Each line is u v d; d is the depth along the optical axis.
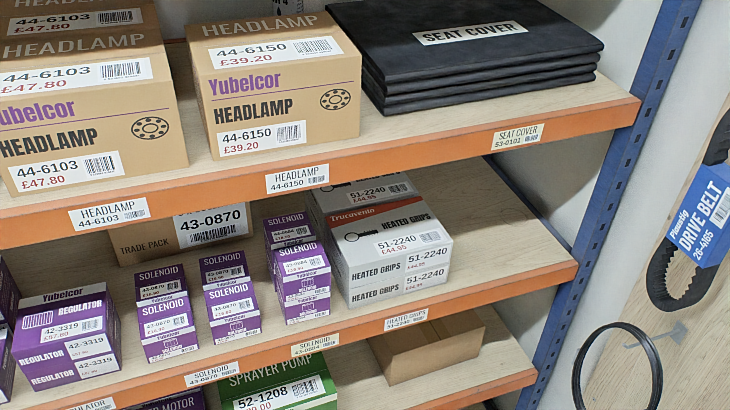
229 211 1.129
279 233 1.021
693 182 0.780
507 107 0.900
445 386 1.358
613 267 1.141
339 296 1.075
